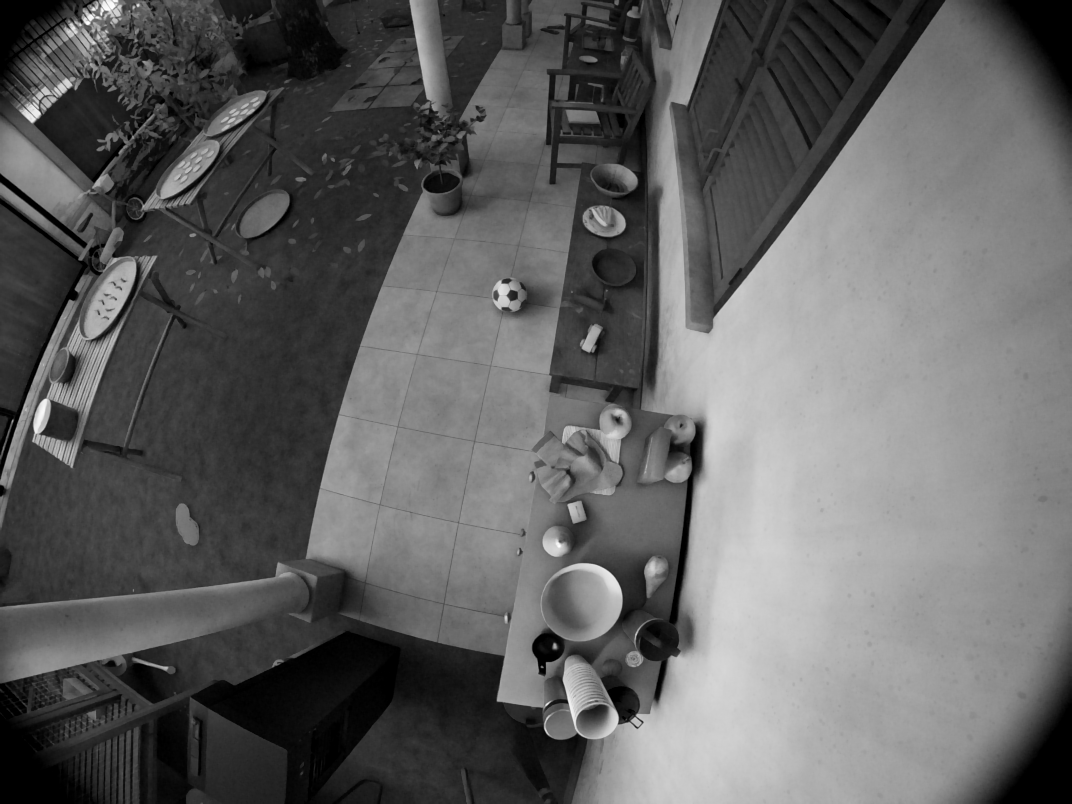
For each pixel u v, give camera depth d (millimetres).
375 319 2128
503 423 1949
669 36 1782
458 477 1860
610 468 1023
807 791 281
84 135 1895
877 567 340
